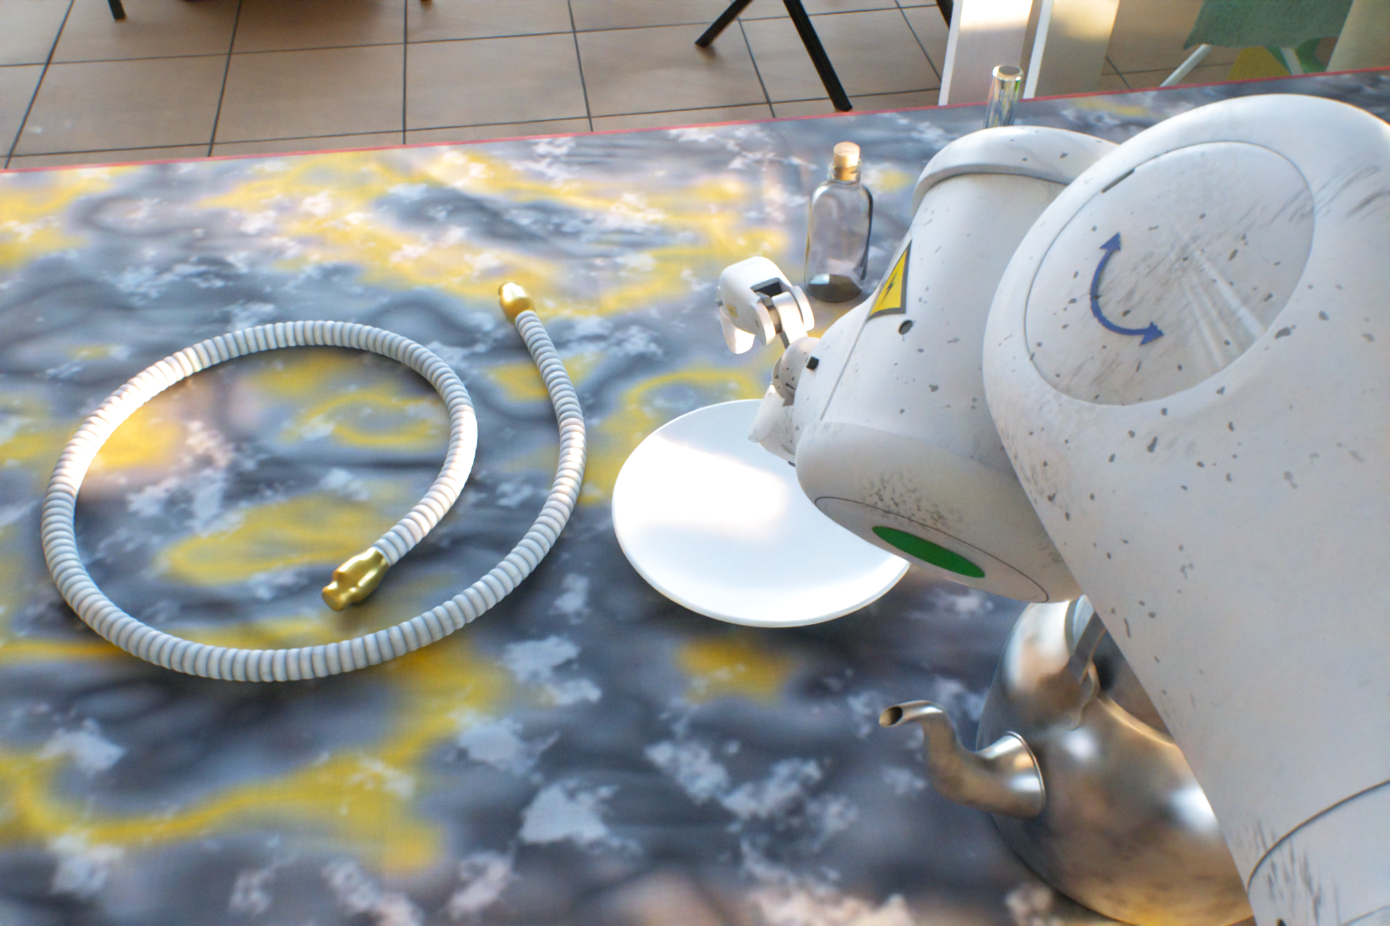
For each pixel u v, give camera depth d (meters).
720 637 0.639
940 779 0.496
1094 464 0.226
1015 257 0.263
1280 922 0.194
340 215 0.903
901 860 0.554
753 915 0.537
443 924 0.536
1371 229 0.208
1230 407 0.212
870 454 0.284
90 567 0.675
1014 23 1.105
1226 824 0.209
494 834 0.564
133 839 0.565
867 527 0.317
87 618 0.637
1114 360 0.232
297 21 2.648
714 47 2.565
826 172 0.938
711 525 0.683
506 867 0.553
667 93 2.439
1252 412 0.209
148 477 0.721
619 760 0.590
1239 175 0.230
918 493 0.279
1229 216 0.228
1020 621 0.544
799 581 0.653
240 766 0.590
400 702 0.613
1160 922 0.521
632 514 0.681
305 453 0.734
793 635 0.640
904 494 0.280
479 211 0.906
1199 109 0.246
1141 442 0.221
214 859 0.558
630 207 0.908
